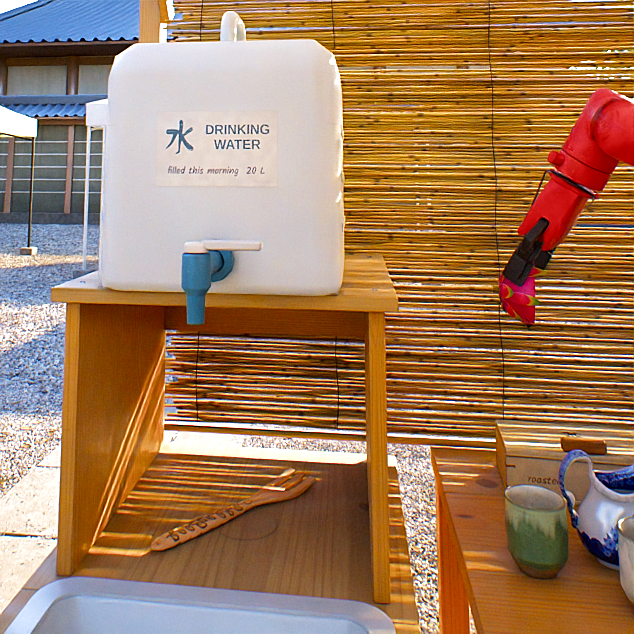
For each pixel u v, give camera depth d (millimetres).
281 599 788
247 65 863
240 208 839
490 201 1246
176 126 862
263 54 866
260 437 3283
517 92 1262
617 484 878
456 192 1256
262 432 1243
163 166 858
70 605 796
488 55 1276
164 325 1271
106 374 975
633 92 1233
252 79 857
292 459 1199
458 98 1276
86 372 903
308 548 912
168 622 781
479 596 775
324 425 1238
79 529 873
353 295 830
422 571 2171
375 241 1264
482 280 1230
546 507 858
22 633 728
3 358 4645
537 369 1201
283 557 890
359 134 1292
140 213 855
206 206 845
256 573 854
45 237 13384
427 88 1285
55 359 4604
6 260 9927
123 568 864
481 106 1266
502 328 1217
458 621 1123
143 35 1391
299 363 1255
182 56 881
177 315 1269
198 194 848
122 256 851
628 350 1184
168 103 868
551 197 1007
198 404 1273
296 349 1262
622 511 825
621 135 897
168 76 873
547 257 1092
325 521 984
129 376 1073
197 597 791
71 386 875
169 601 788
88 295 872
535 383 1199
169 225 848
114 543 923
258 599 788
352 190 1281
